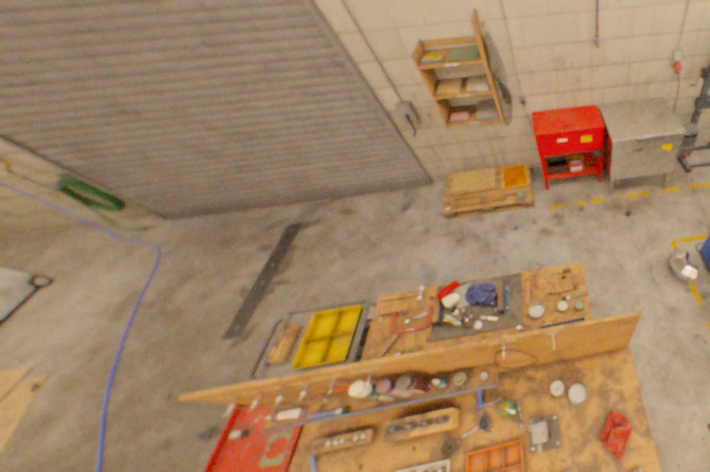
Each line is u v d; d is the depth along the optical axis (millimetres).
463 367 1450
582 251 3259
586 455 1451
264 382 1117
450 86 2809
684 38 3062
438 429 1444
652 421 2269
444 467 1431
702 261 3143
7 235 3554
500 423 1542
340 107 2969
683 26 2937
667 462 2114
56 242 3513
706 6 2851
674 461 2117
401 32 2591
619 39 2958
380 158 3512
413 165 3677
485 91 2786
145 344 2730
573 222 3519
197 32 2318
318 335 1915
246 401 1264
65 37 2212
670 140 3160
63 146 2815
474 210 3647
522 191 3661
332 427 1548
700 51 3206
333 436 1523
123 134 2818
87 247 3455
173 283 3127
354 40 2578
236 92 2697
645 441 1480
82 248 3448
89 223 3619
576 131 3173
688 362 2525
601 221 3519
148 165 3100
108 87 2501
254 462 1533
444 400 1613
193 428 2310
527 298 2000
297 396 1344
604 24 2823
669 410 2311
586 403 1589
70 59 2320
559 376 1674
